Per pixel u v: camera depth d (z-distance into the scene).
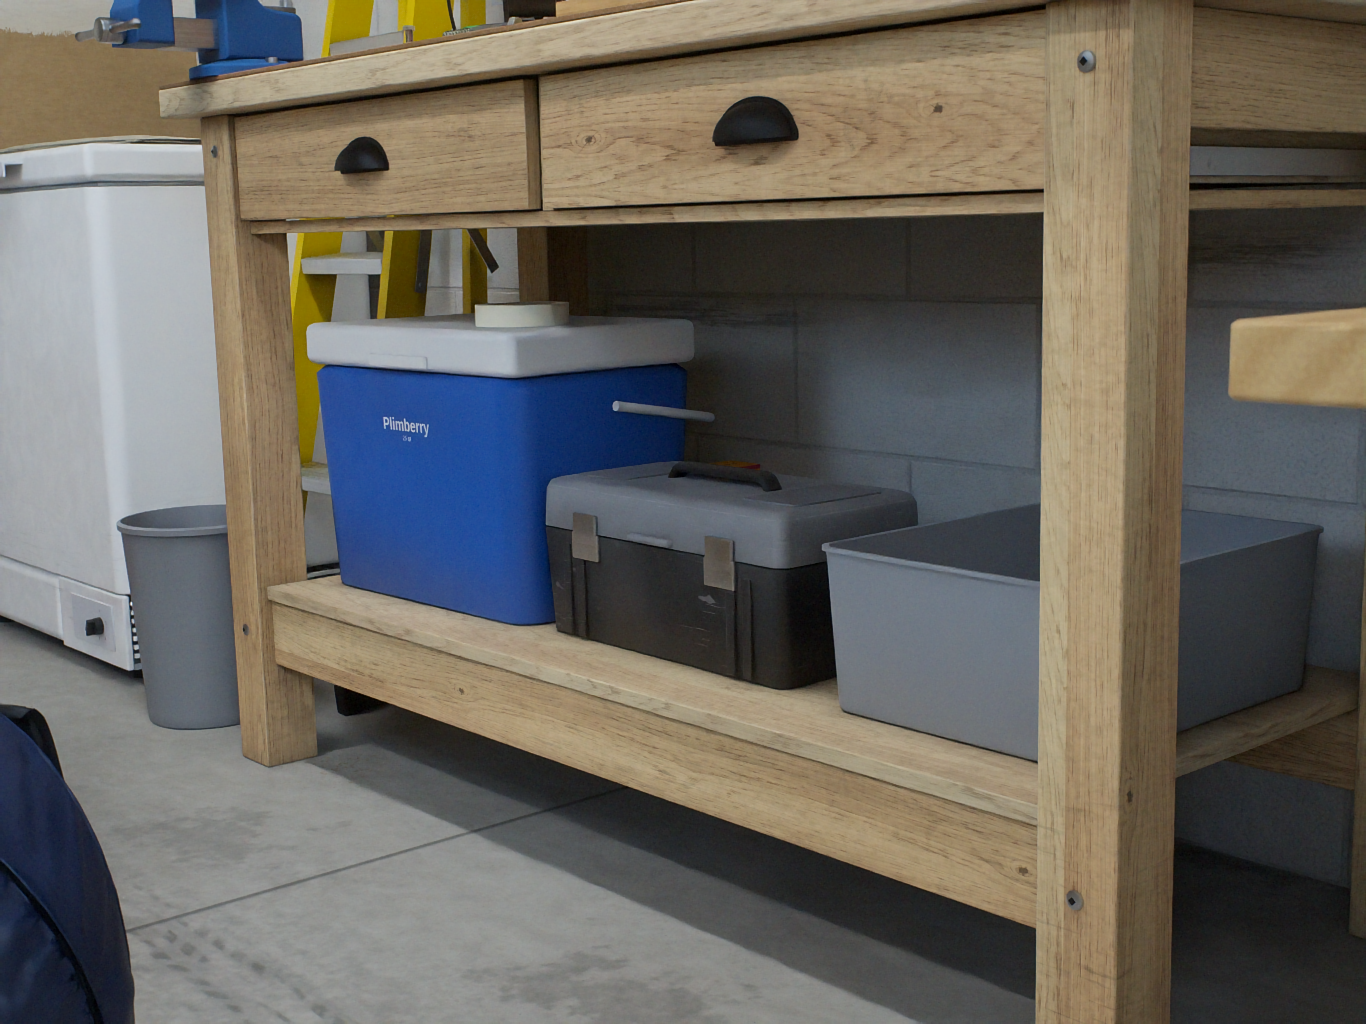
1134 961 1.352
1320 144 1.561
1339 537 1.814
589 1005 1.619
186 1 3.537
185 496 2.821
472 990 1.657
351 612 2.171
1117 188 1.248
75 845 1.200
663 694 1.746
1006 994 1.621
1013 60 1.312
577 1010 1.609
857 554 1.606
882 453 2.281
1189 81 1.274
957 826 1.465
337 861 2.007
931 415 2.210
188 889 1.931
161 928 1.824
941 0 1.299
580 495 1.956
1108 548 1.293
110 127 3.463
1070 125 1.272
